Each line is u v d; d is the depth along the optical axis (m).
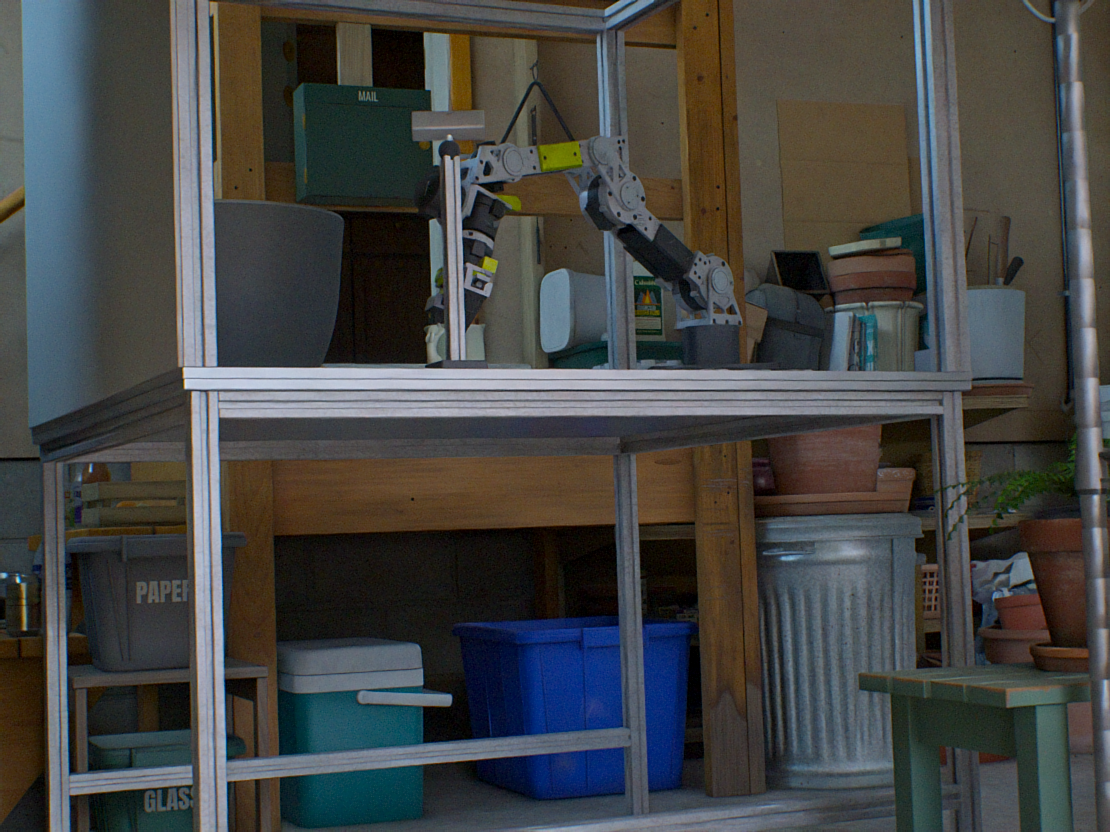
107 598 3.366
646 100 5.554
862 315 5.333
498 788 4.398
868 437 4.325
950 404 2.645
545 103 5.434
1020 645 4.676
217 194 3.851
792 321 5.200
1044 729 1.978
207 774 2.166
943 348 2.634
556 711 4.169
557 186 4.126
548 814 3.956
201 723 2.167
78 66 2.721
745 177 5.656
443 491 3.980
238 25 3.850
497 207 2.754
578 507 4.089
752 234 5.651
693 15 4.236
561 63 5.462
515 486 4.040
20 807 4.362
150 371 2.305
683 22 4.226
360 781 3.919
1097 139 6.143
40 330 3.024
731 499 4.183
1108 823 1.914
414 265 6.712
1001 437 5.923
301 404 2.252
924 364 2.678
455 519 3.985
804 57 5.761
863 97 5.828
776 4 5.739
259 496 3.796
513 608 5.299
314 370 2.243
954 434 2.641
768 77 5.710
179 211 2.190
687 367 2.943
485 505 4.012
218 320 2.772
